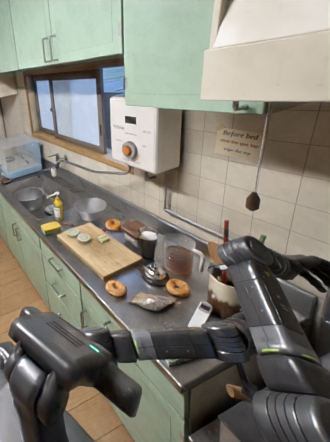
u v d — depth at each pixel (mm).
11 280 2556
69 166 2323
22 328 351
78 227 1676
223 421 783
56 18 1311
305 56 404
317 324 985
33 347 329
